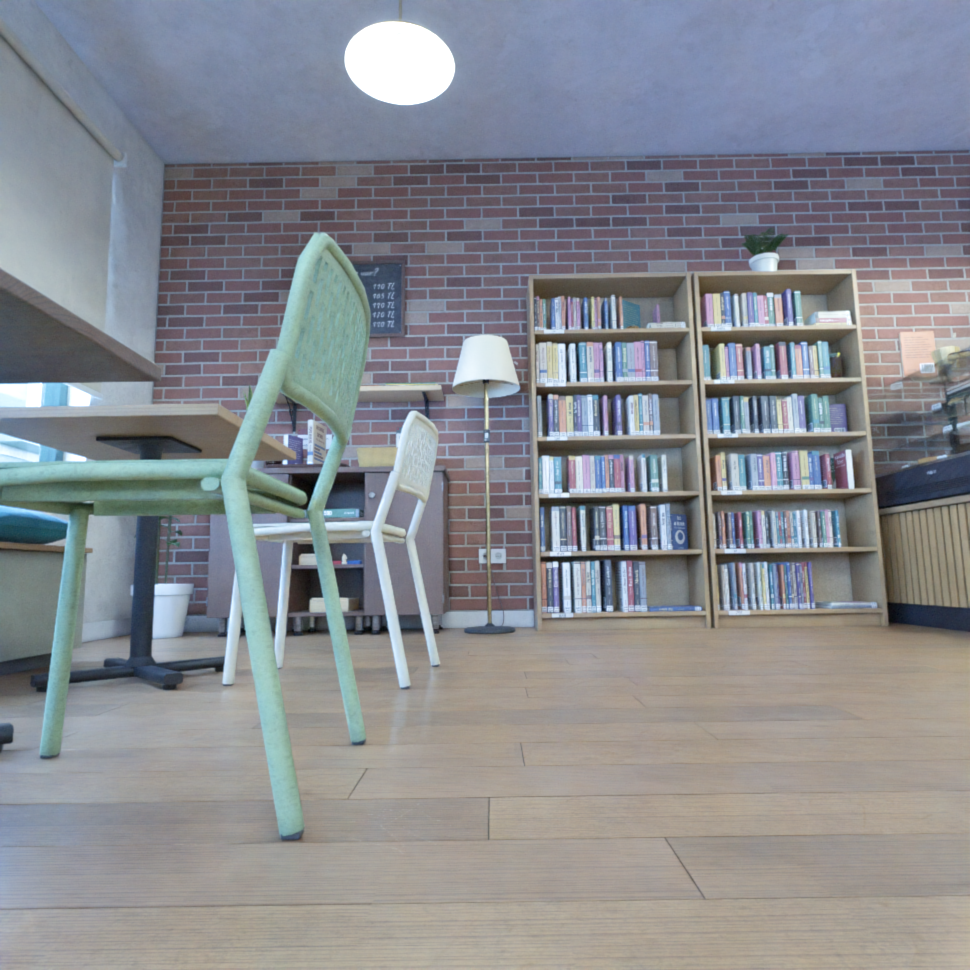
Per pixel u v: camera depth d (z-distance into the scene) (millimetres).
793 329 3686
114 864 704
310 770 1035
